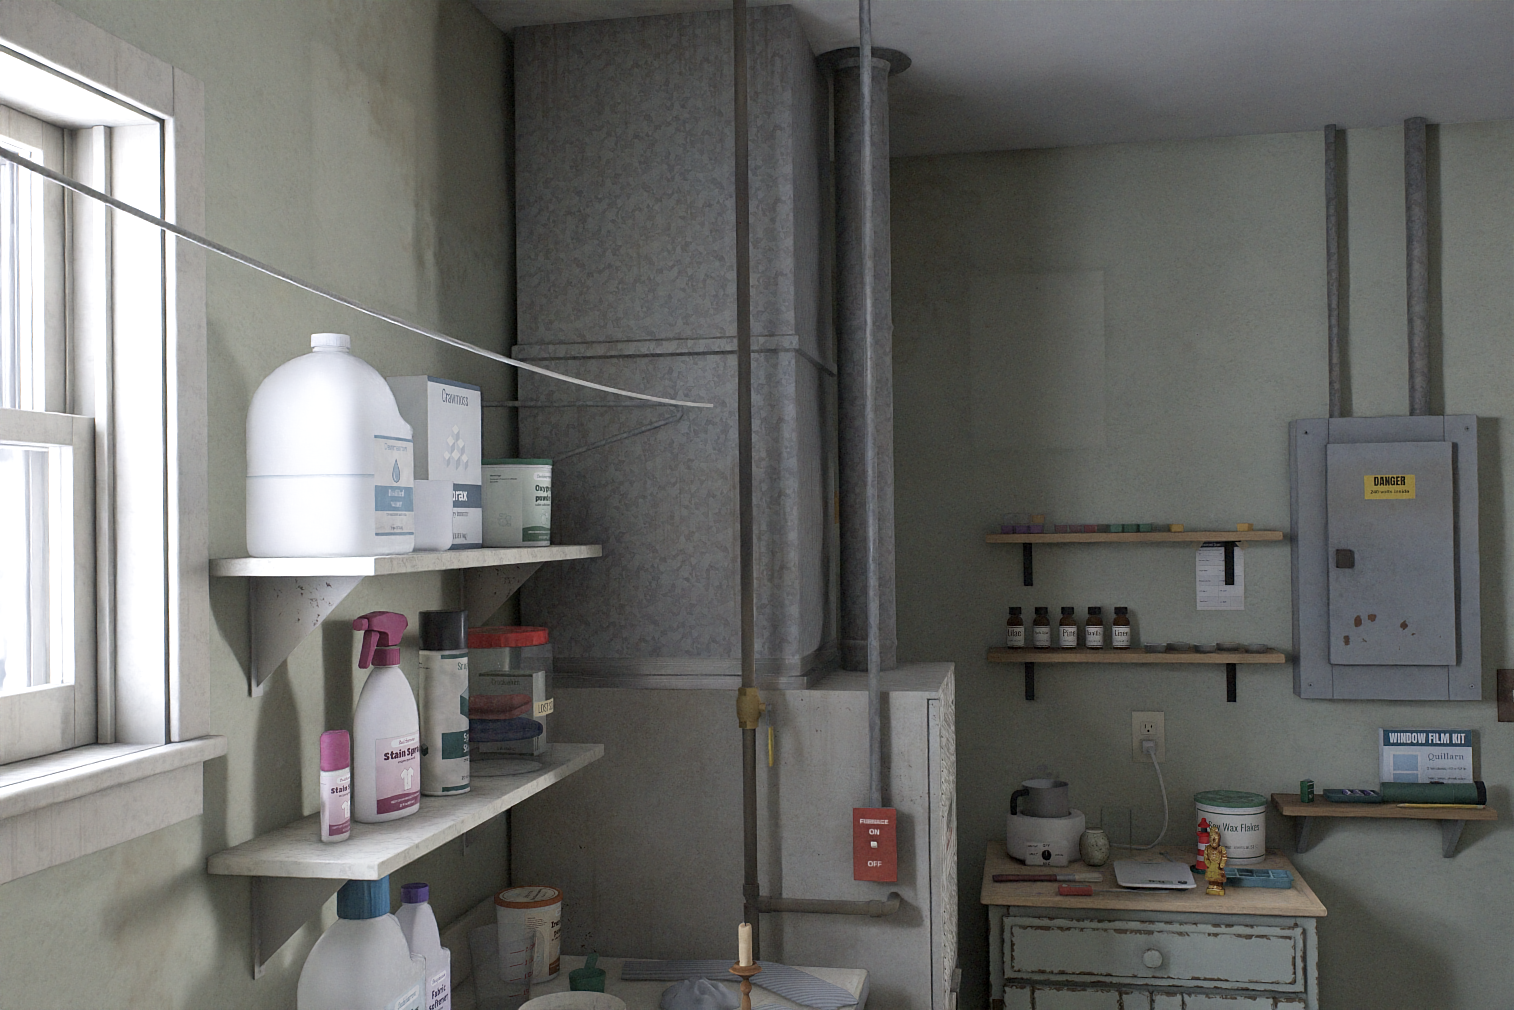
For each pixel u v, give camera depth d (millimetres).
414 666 2035
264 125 1655
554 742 2357
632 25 2356
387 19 1980
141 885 1407
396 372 1991
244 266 1608
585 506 2365
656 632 2340
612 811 2337
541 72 2385
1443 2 2337
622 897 2332
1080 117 2979
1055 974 2723
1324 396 3101
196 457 1486
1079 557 3197
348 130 1861
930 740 2240
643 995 2067
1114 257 3187
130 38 1409
